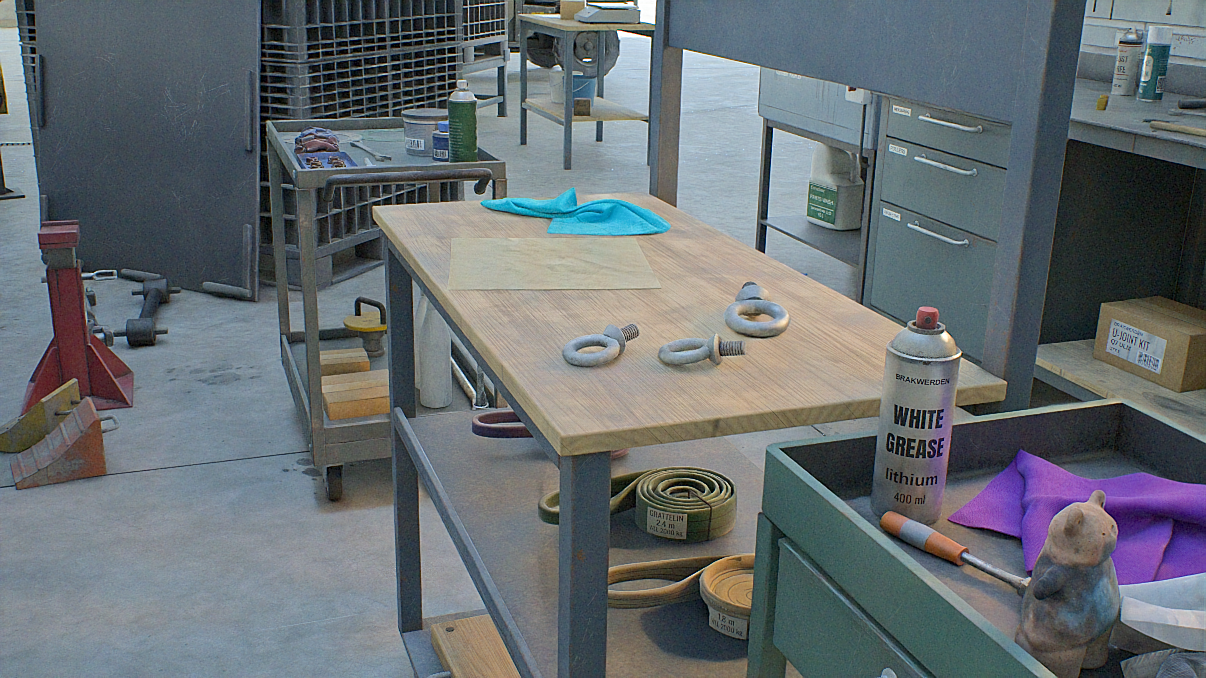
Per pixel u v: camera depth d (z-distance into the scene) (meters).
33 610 2.412
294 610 2.433
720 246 1.779
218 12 4.298
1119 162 3.420
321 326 4.198
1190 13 3.598
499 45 8.940
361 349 3.187
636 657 1.400
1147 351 3.177
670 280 1.595
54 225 3.430
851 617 0.999
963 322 3.649
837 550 1.012
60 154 4.749
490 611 1.494
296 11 4.263
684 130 8.720
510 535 1.680
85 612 2.409
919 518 1.098
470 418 2.086
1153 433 1.218
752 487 1.844
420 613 2.209
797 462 1.136
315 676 2.218
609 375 1.243
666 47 2.036
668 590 1.475
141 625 2.368
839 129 4.418
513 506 1.766
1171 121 3.049
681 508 1.662
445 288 1.538
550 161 7.396
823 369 1.273
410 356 2.049
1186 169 3.513
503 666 2.045
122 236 4.681
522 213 1.944
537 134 8.405
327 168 2.580
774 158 7.662
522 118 7.921
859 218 4.971
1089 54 3.977
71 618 2.387
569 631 1.172
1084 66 4.003
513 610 1.493
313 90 4.478
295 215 4.515
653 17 21.600
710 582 1.492
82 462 2.984
